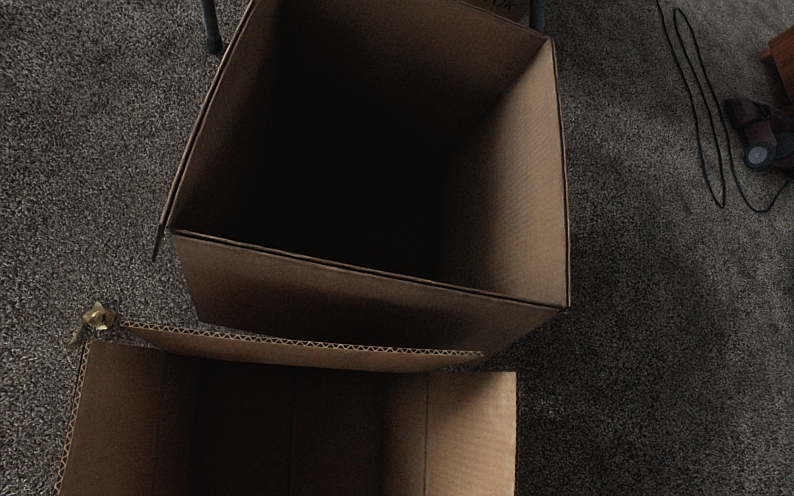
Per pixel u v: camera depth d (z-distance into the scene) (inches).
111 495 10.17
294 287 12.49
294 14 18.06
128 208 23.06
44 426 18.19
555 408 27.61
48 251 20.68
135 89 25.18
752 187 45.66
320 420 22.65
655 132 41.18
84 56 24.71
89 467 9.13
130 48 25.97
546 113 16.89
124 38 25.98
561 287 13.73
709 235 39.31
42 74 23.44
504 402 12.82
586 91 39.01
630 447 28.56
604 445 27.93
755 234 42.63
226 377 21.80
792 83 53.35
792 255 44.65
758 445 32.97
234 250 10.90
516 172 18.77
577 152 35.67
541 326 29.22
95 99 24.19
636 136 39.60
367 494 22.07
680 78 47.32
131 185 23.38
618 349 30.80
